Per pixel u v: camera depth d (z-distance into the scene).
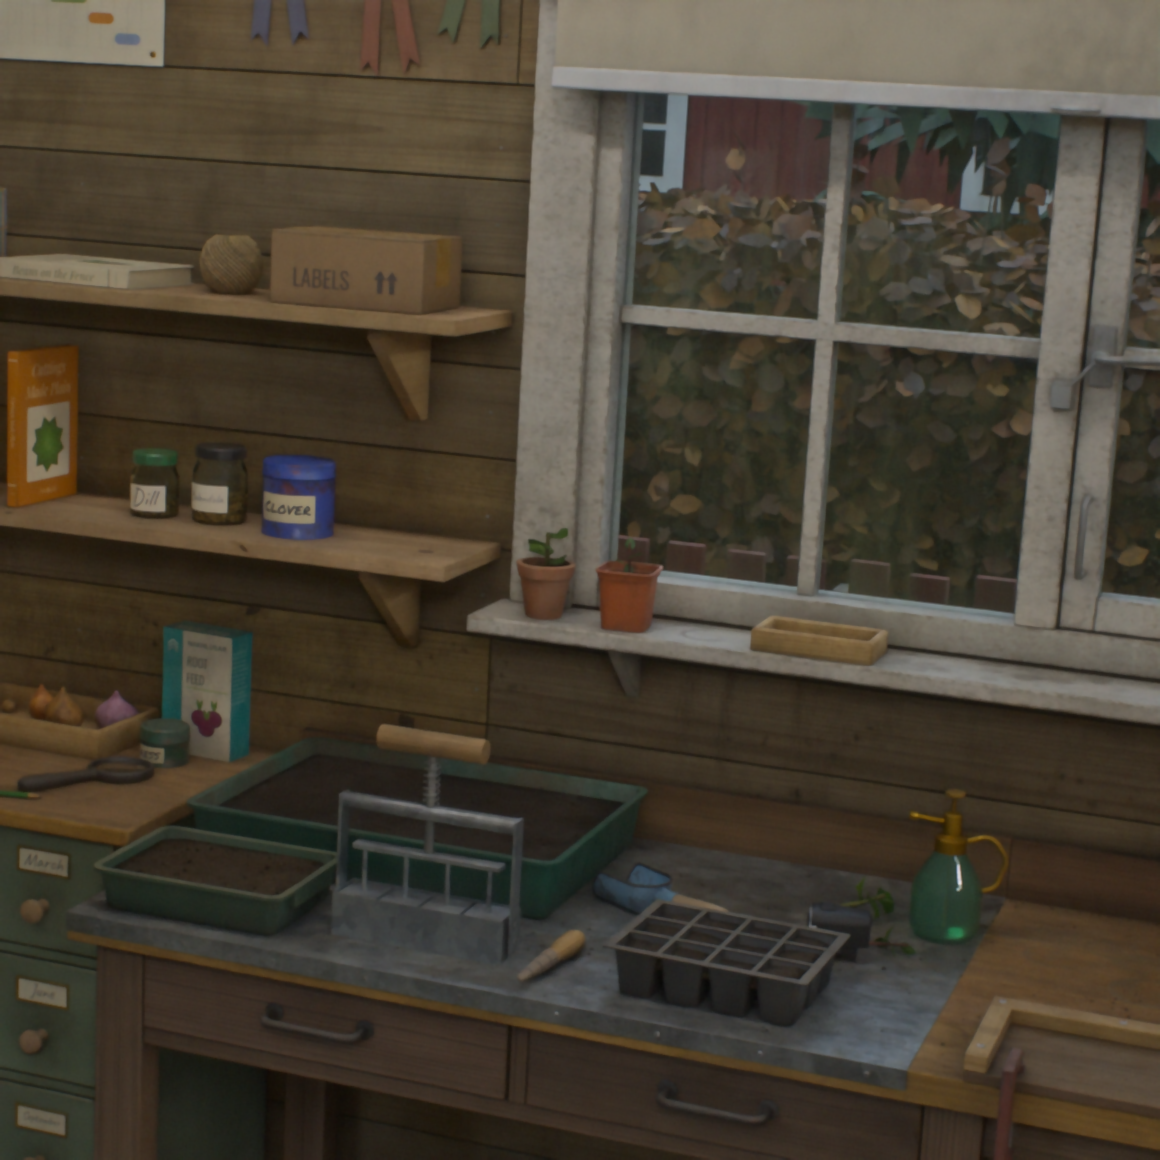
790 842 2.915
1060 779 2.805
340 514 3.076
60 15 3.086
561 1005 2.412
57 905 2.850
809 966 2.411
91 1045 2.868
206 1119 3.087
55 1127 2.907
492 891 2.668
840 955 2.602
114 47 3.067
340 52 2.963
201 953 2.553
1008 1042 2.350
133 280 2.940
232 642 3.044
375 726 3.111
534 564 2.928
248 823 2.759
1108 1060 2.318
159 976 2.614
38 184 3.147
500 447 2.981
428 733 2.520
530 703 3.027
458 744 2.502
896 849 2.869
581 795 2.968
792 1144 2.384
